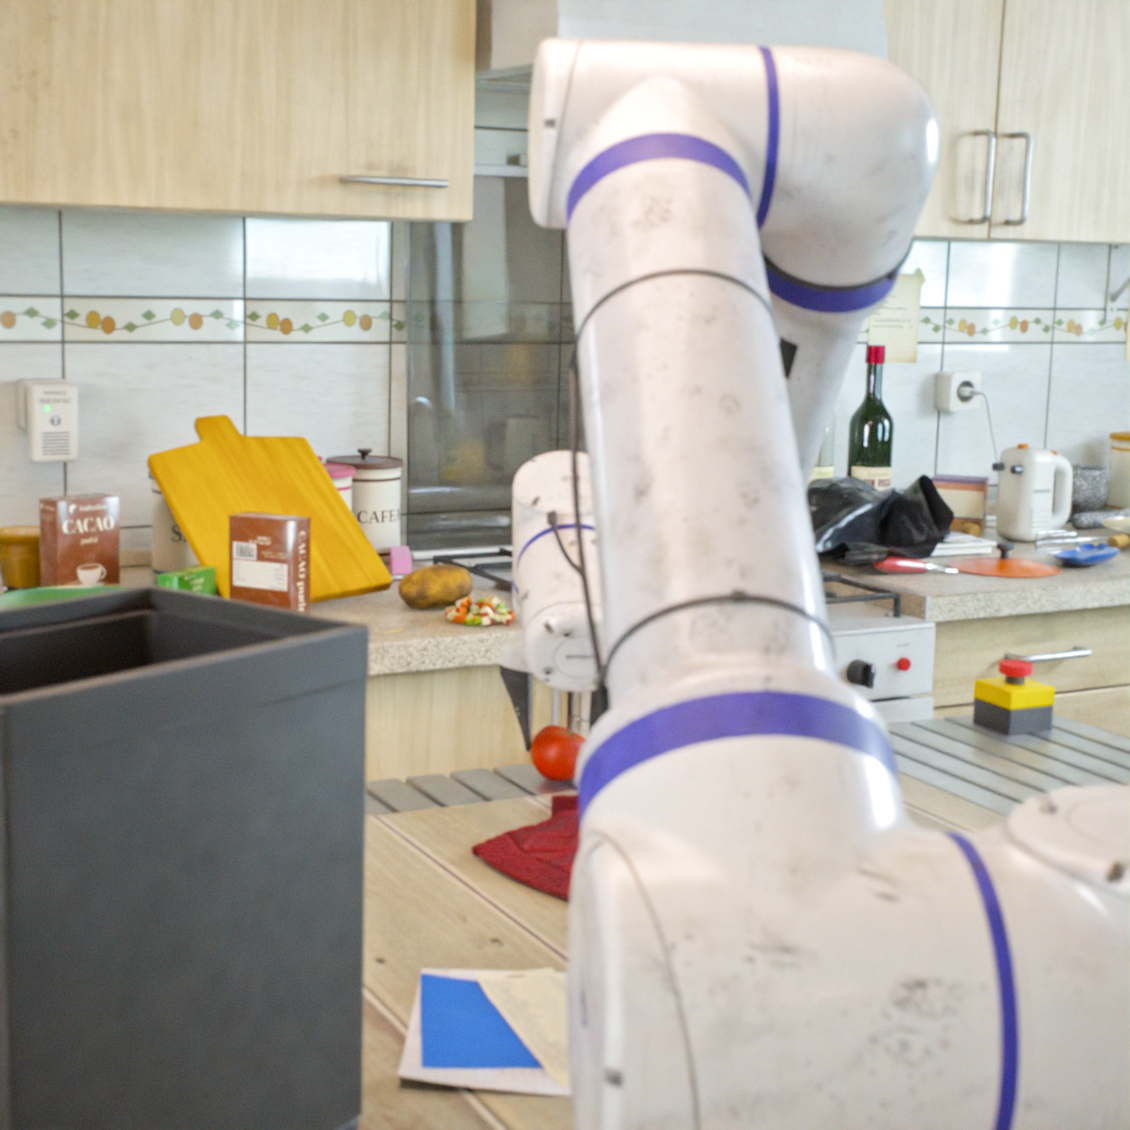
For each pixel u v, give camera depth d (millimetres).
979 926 804
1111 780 2072
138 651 1223
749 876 811
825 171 1191
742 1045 775
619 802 867
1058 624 2668
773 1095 779
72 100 2115
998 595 2547
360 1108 1174
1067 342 3347
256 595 2142
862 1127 788
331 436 2676
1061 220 2870
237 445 2423
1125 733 2769
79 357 2482
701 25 2331
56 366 2469
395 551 2565
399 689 2164
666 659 916
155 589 1228
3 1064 949
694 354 1029
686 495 969
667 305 1054
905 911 805
